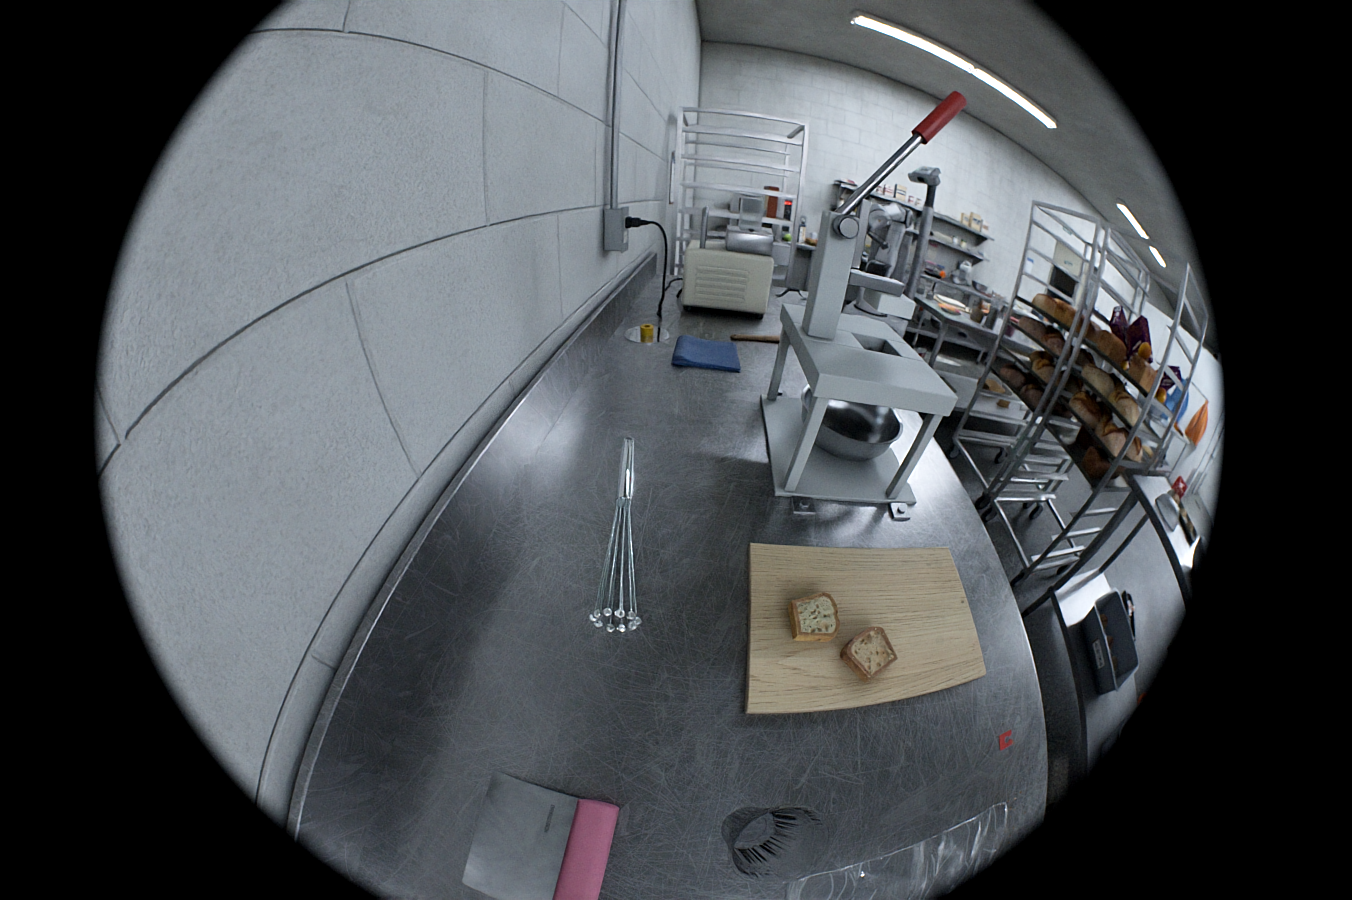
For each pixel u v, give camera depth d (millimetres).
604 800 167
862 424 574
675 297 1197
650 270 1331
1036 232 2549
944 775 130
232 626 71
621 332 916
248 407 112
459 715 212
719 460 528
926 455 543
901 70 1837
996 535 1314
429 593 272
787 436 568
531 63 289
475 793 149
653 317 1018
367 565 217
